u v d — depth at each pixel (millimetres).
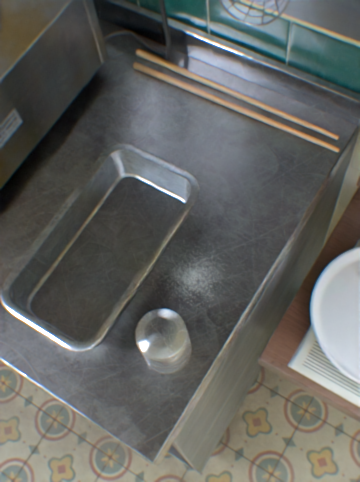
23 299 914
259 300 949
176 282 917
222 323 882
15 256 966
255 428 1676
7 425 1755
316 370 1025
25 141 982
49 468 1692
